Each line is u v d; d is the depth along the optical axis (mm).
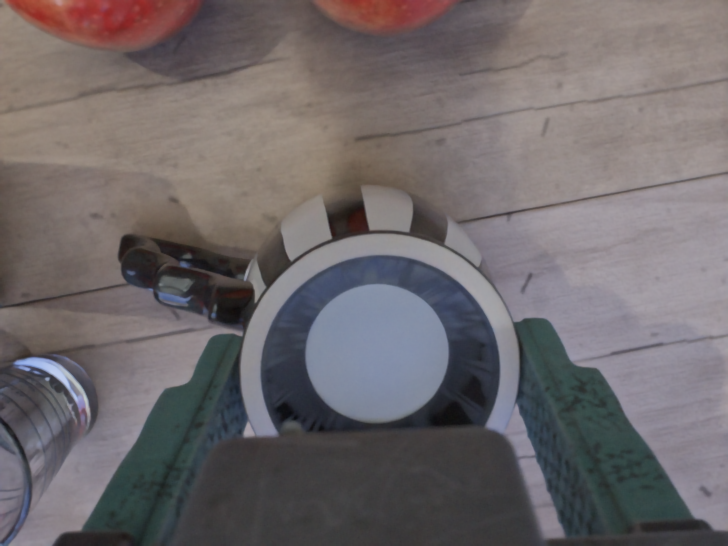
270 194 234
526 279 243
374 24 184
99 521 93
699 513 260
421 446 54
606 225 241
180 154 231
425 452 54
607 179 238
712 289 246
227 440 58
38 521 250
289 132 231
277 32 226
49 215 233
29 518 250
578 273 243
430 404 150
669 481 93
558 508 111
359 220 159
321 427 144
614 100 234
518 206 238
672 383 251
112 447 247
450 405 145
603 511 88
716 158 238
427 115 232
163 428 115
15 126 228
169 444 110
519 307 244
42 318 238
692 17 230
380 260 133
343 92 230
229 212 235
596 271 243
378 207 165
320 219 165
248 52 227
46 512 250
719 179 240
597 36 230
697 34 231
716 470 257
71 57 225
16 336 239
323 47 227
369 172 234
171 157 231
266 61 227
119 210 233
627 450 99
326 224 161
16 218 232
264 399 133
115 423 245
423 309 148
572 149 236
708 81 234
